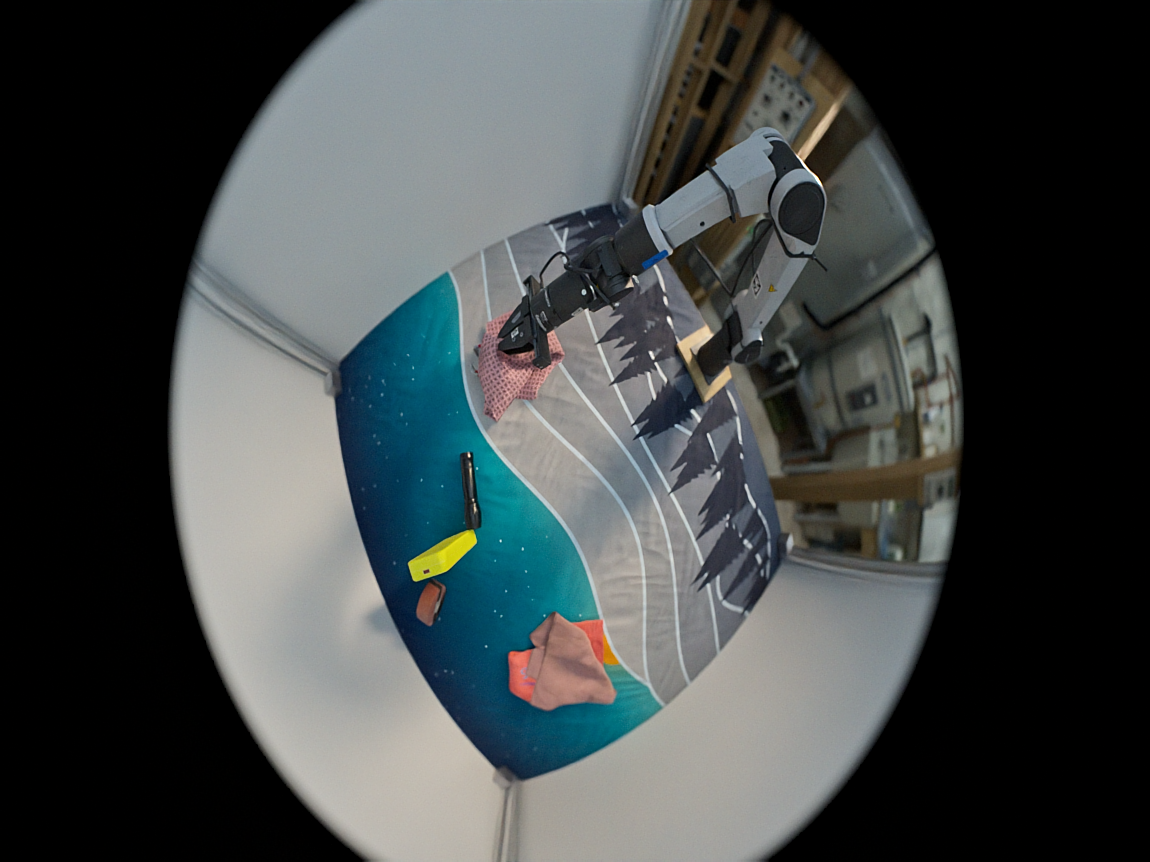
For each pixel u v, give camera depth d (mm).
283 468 181
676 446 424
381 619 287
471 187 312
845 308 690
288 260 137
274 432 172
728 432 442
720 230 707
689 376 452
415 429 382
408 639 312
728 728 192
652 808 131
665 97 487
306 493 224
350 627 209
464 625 335
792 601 296
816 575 277
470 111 190
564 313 299
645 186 976
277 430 180
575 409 416
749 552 403
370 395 381
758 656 271
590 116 278
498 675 323
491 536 368
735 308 319
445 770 177
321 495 261
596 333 445
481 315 430
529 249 467
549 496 388
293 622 106
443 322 421
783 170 76
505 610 349
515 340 340
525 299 328
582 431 411
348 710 113
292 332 219
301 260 161
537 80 186
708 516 408
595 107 262
